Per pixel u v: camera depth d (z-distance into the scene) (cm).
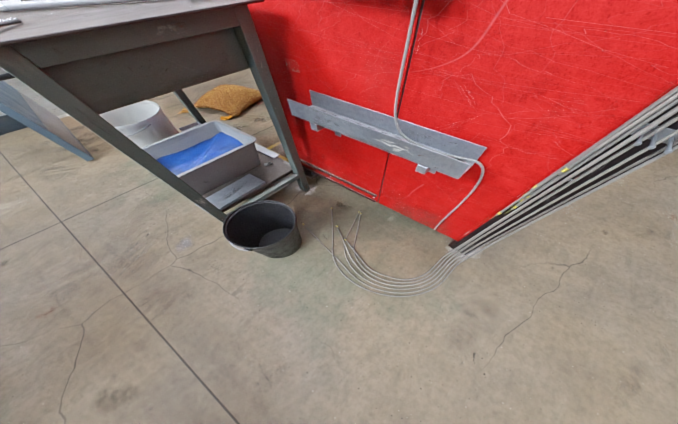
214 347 77.5
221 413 67.0
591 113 37.4
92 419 66.2
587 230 107.2
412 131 59.8
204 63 53.9
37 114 129.8
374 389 70.5
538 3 31.3
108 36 38.8
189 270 94.7
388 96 56.8
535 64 36.5
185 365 74.3
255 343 78.2
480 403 68.5
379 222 109.9
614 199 119.2
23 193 121.6
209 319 82.9
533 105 41.1
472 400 68.9
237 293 88.8
